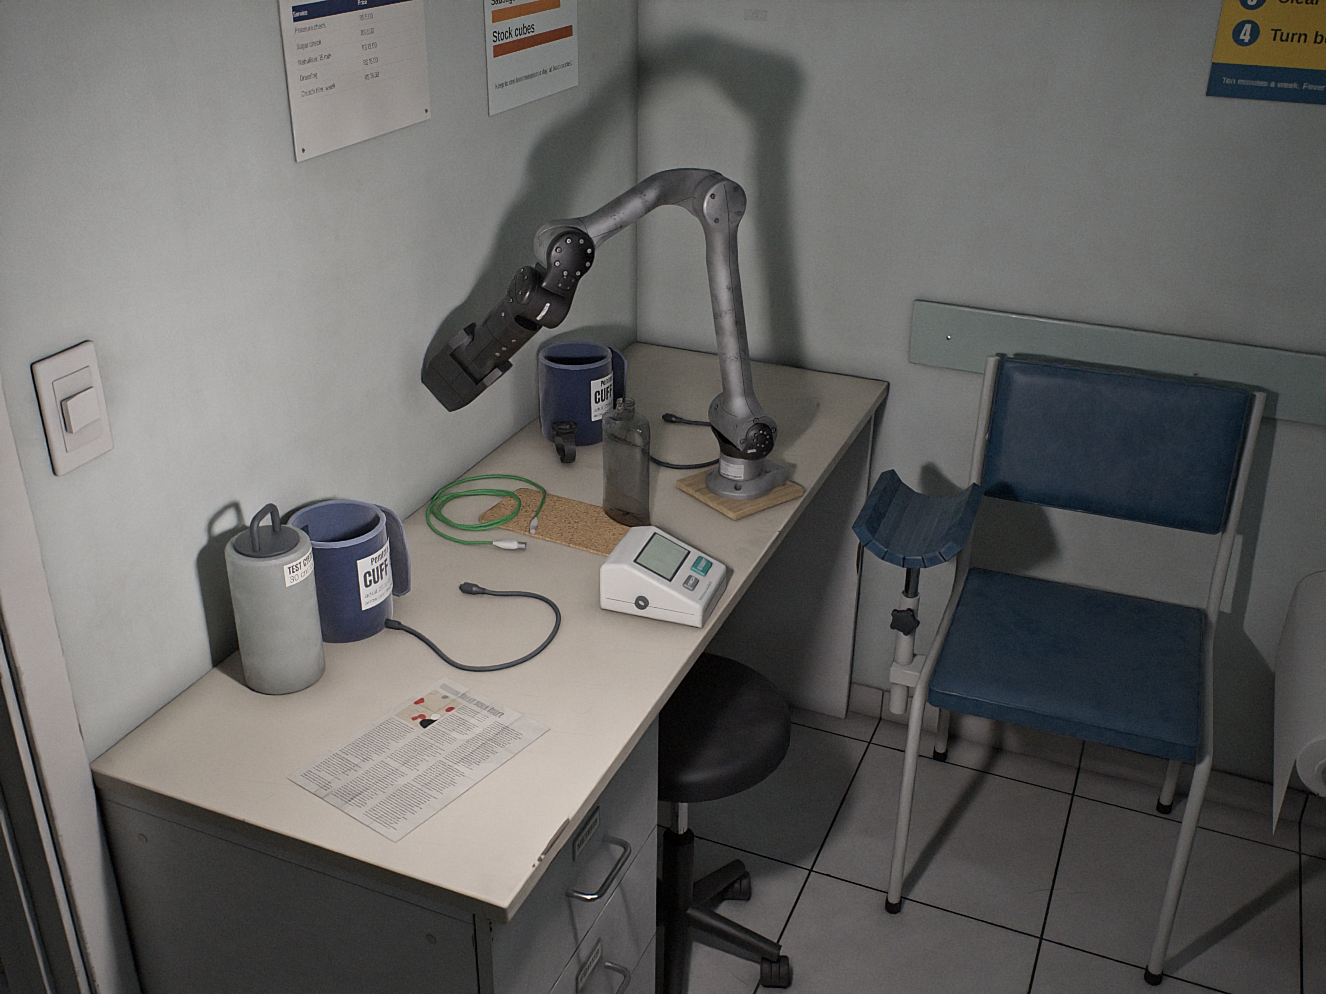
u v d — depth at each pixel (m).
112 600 1.426
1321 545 2.289
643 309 2.620
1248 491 2.300
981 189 2.266
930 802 2.553
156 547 1.475
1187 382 2.170
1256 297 2.164
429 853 1.317
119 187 1.328
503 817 1.366
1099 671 2.096
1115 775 2.626
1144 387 2.188
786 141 2.366
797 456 2.161
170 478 1.475
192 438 1.496
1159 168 2.141
